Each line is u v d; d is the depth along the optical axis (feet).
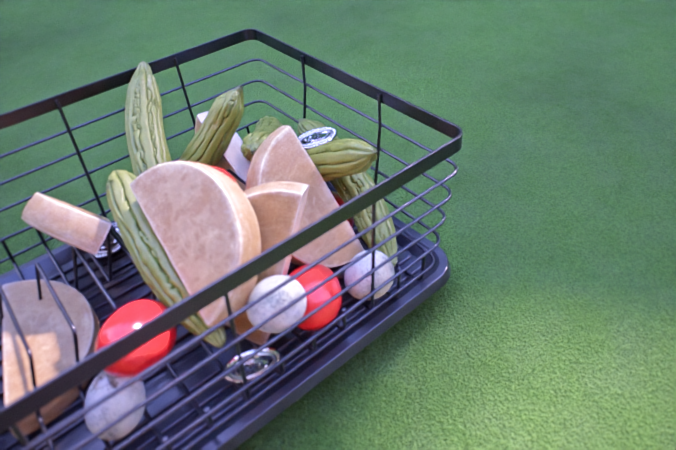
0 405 1.540
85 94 1.917
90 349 1.578
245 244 1.404
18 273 1.875
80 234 1.615
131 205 1.598
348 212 1.332
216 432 1.435
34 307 1.663
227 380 1.472
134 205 1.597
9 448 1.448
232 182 1.498
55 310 1.656
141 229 1.544
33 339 1.580
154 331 1.086
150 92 1.912
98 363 1.029
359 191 1.825
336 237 1.728
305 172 1.705
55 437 1.457
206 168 1.491
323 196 1.725
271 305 1.377
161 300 1.479
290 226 1.512
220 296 1.165
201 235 1.437
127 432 1.378
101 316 1.772
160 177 1.522
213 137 1.869
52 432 1.032
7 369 1.510
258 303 1.392
